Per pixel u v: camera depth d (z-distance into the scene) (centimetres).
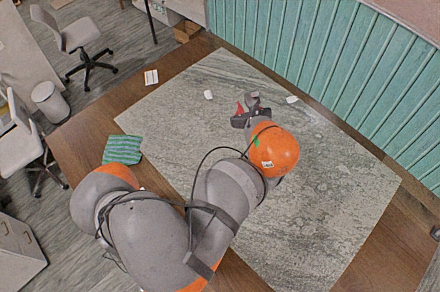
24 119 141.4
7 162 150.5
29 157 153.7
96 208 57.5
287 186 117.5
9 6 150.6
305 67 134.2
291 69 143.2
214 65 158.0
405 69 91.0
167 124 135.6
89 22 225.1
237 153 126.5
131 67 264.5
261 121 72.3
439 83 82.5
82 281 158.7
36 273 154.2
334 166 122.3
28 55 187.0
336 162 123.4
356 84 115.5
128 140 130.0
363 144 128.6
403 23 79.1
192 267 40.6
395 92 101.1
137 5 320.6
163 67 158.1
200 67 157.2
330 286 94.6
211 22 168.9
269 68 156.6
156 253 37.0
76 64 271.9
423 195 113.0
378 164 122.4
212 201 49.3
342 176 119.5
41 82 212.2
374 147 127.6
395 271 95.8
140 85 150.6
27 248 145.1
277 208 112.3
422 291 149.7
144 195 42.0
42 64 202.6
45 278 157.8
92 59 253.8
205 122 135.9
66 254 167.8
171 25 299.4
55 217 182.0
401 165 121.7
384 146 124.1
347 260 99.6
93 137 132.2
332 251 101.9
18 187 194.2
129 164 122.2
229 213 49.2
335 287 94.4
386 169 120.8
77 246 171.3
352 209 111.0
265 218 110.2
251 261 101.0
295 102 142.5
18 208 184.5
